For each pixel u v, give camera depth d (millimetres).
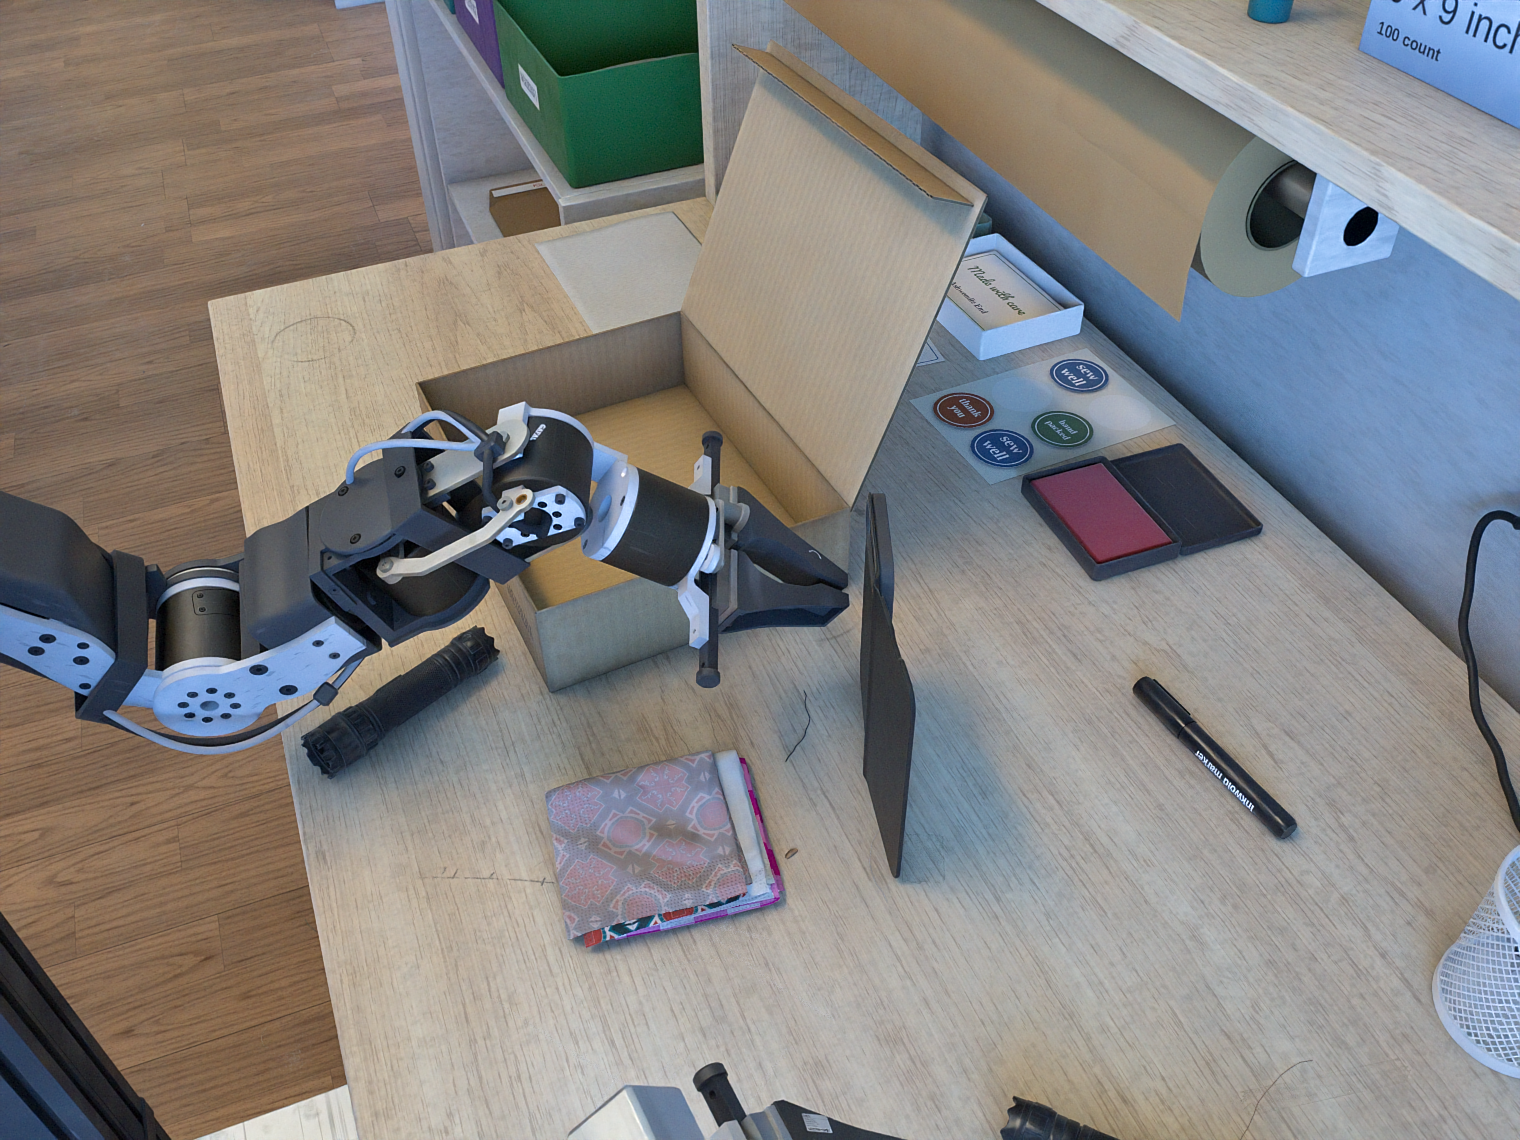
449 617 720
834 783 796
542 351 1023
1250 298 1012
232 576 740
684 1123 347
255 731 713
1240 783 774
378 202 3323
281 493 1012
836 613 780
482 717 839
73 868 1830
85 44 4235
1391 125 547
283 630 689
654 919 712
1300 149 560
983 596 915
